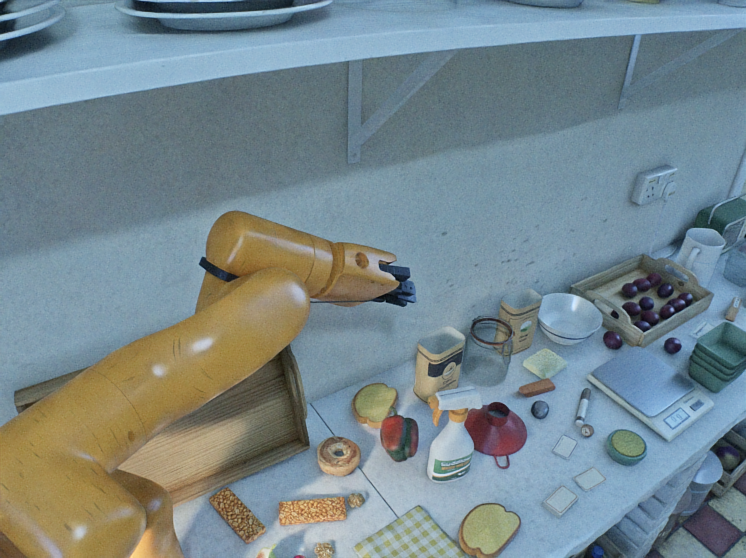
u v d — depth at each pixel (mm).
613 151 1411
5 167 687
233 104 820
